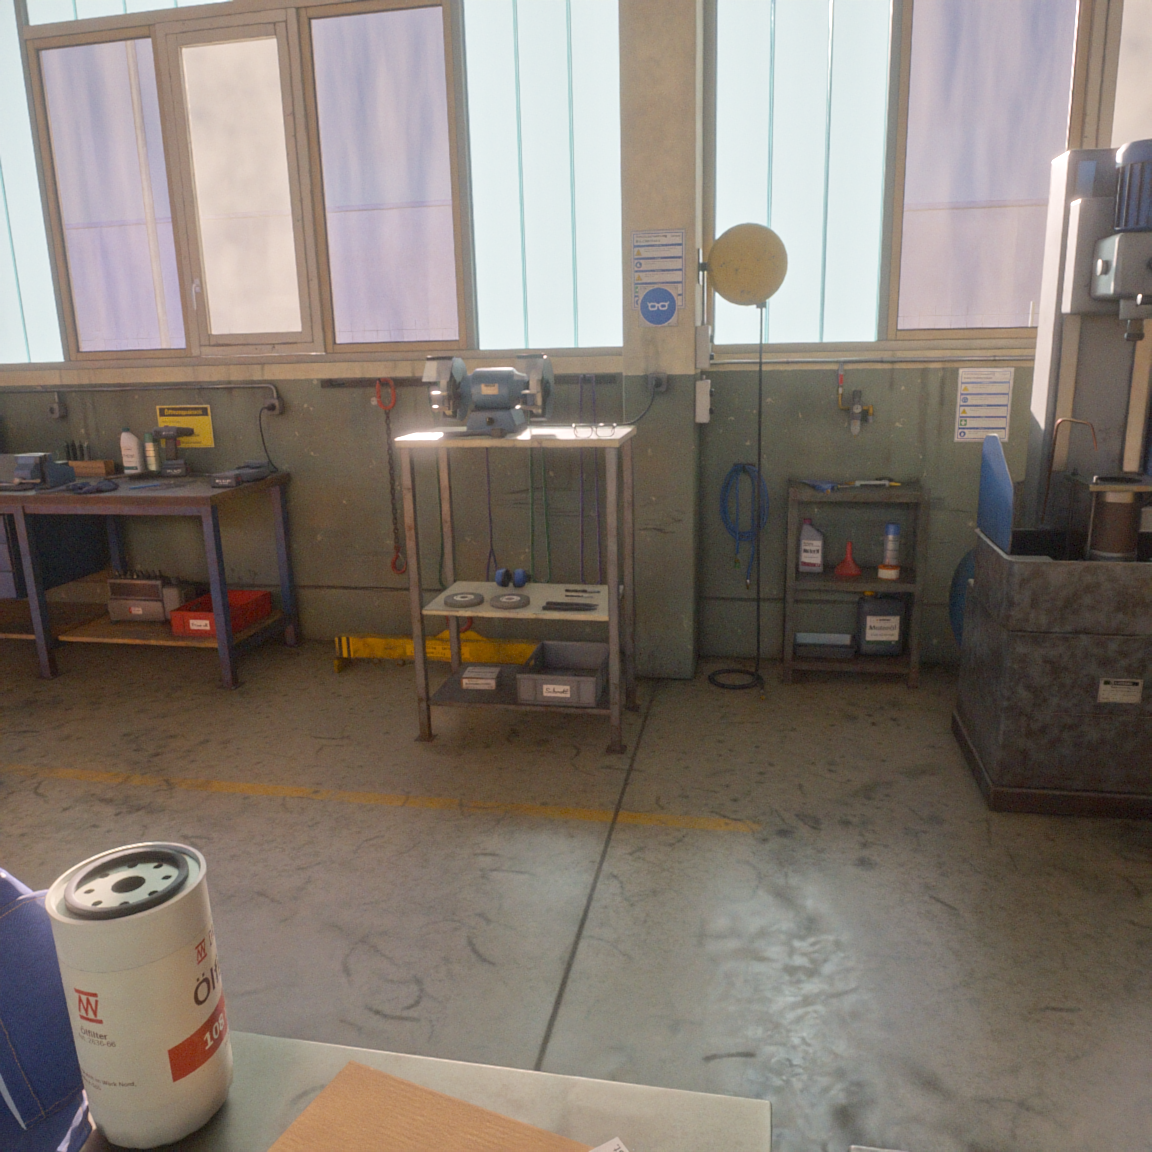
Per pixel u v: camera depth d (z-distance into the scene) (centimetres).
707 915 242.2
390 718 375.9
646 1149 68.9
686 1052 195.3
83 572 464.8
